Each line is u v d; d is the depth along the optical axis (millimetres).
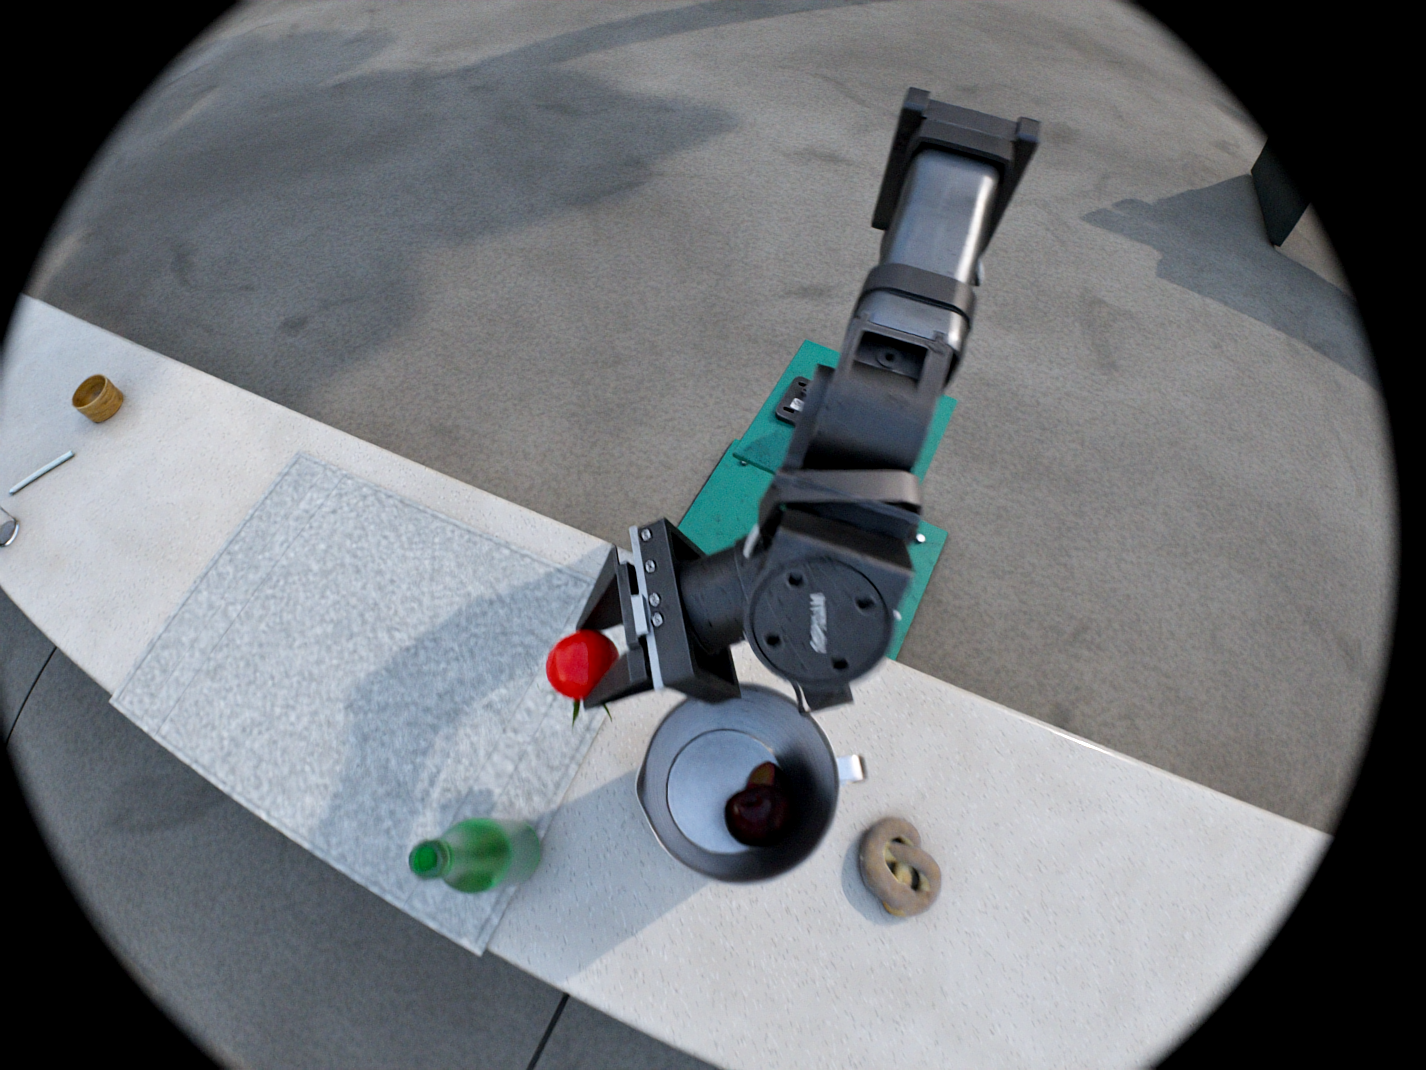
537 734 614
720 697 356
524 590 683
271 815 573
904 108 350
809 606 245
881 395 283
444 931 532
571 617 669
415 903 542
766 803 501
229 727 611
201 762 594
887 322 298
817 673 250
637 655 328
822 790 482
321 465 759
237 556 701
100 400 777
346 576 690
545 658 649
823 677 250
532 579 689
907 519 273
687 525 1310
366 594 681
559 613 671
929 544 1291
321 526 719
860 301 319
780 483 282
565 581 688
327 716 619
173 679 633
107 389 785
